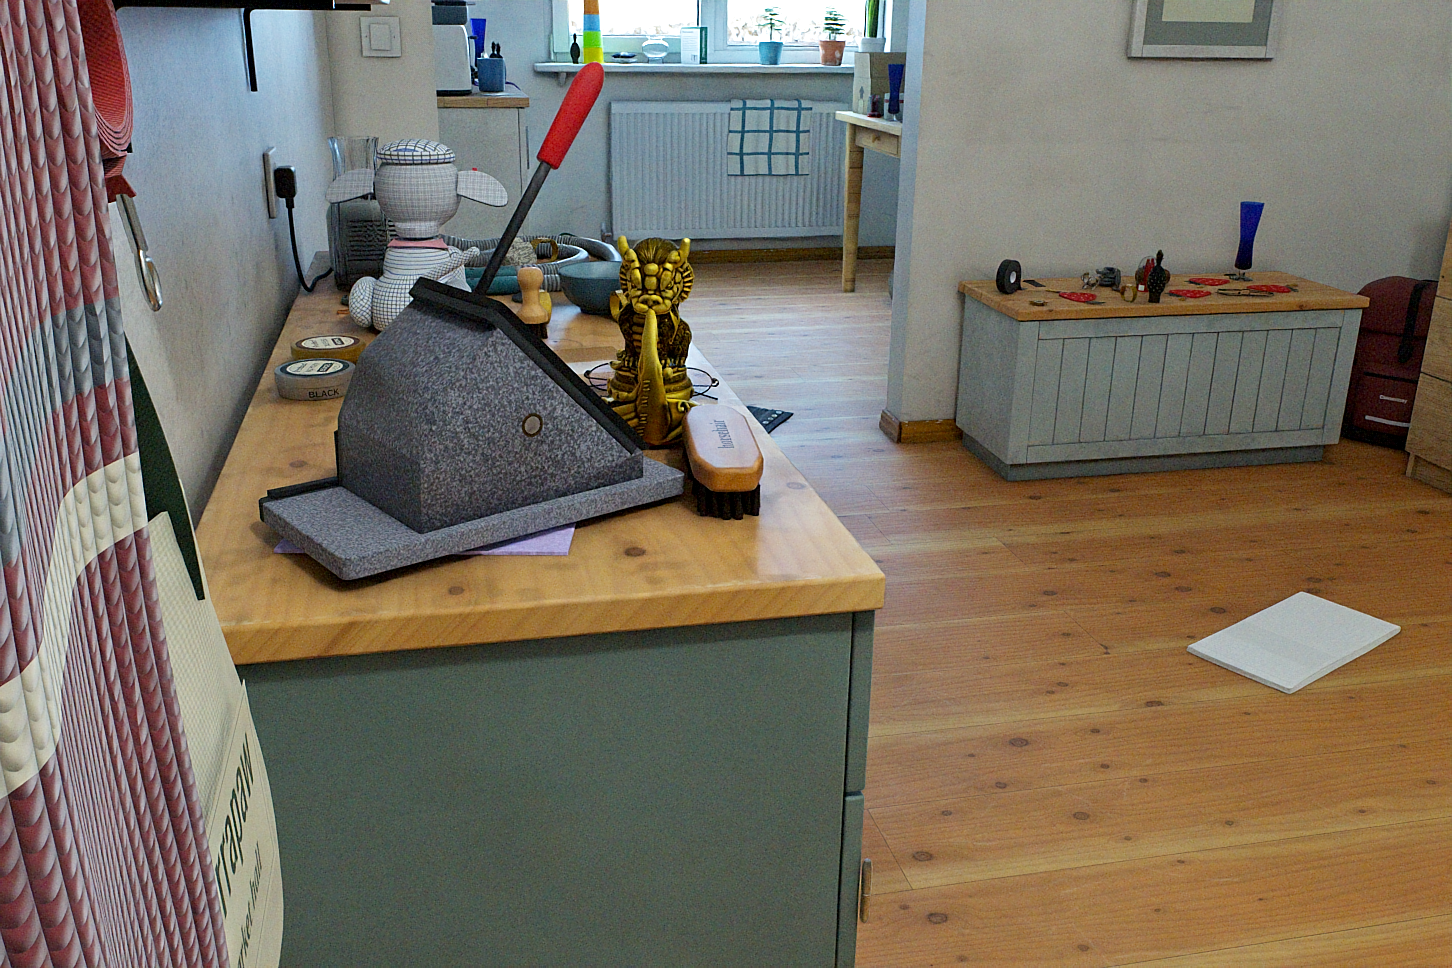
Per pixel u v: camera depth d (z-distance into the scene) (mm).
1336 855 1826
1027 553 2849
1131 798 1954
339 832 883
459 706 871
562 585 873
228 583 869
